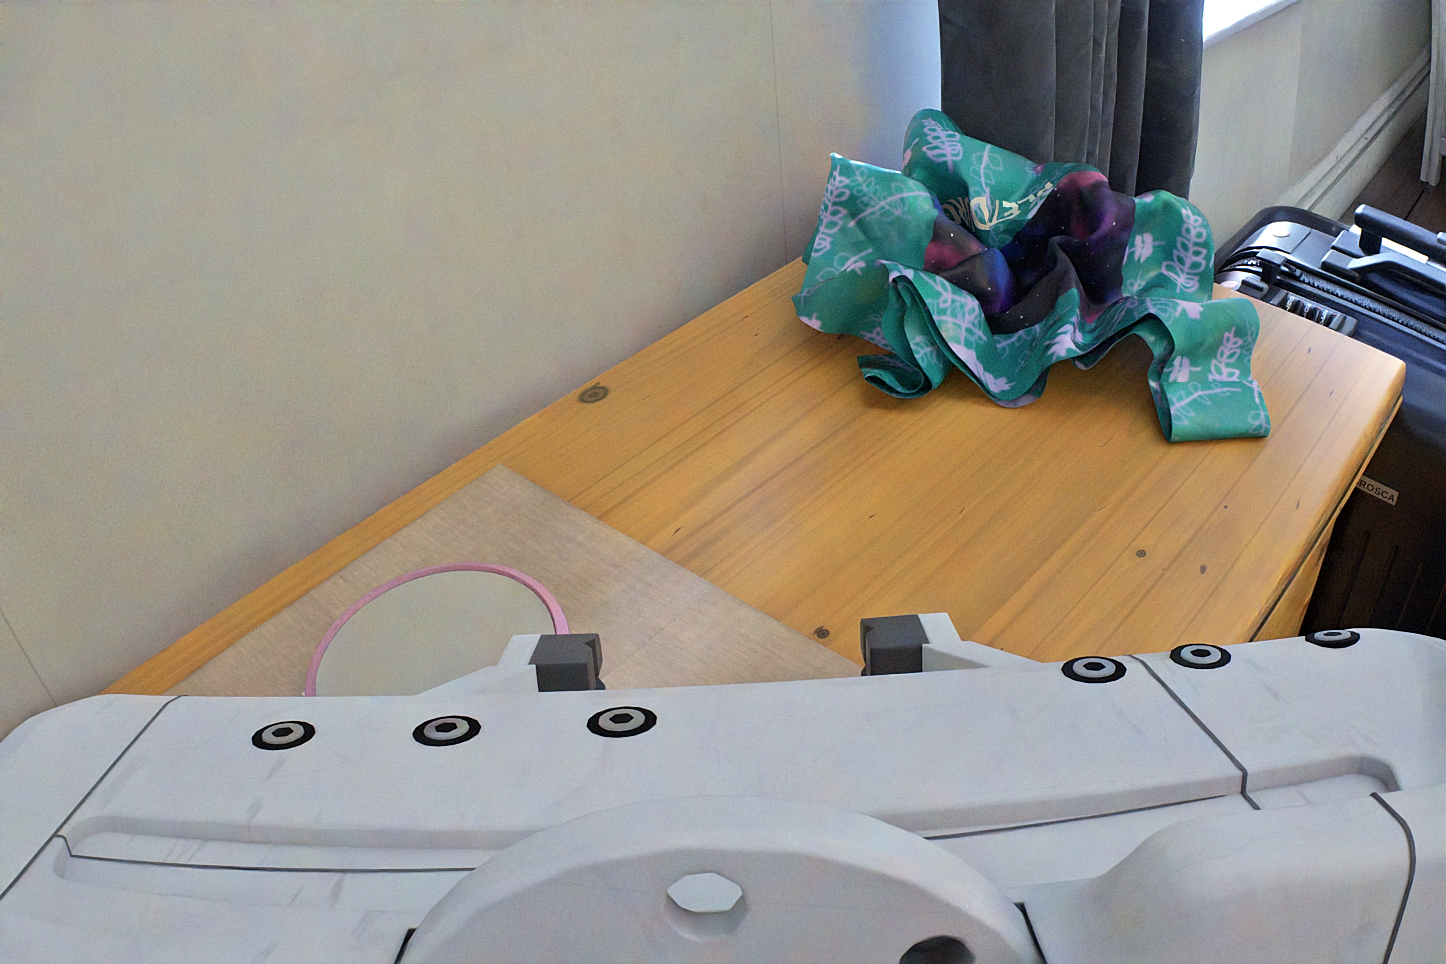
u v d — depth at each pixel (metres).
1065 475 0.562
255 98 0.490
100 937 0.089
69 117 0.423
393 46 0.533
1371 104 2.010
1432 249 0.742
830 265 0.671
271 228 0.526
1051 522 0.537
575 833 0.088
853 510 0.555
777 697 0.141
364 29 0.516
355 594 0.529
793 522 0.552
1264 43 1.395
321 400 0.588
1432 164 2.020
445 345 0.635
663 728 0.135
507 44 0.581
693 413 0.627
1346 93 1.820
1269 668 0.135
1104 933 0.084
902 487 0.565
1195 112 0.885
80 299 0.464
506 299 0.654
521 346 0.677
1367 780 0.109
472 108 0.583
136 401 0.506
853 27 0.775
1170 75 0.868
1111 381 0.621
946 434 0.595
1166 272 0.651
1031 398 0.604
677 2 0.653
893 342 0.612
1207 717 0.125
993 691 0.138
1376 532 0.705
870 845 0.086
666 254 0.735
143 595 0.548
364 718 0.141
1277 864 0.077
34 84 0.402
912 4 0.812
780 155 0.775
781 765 0.124
